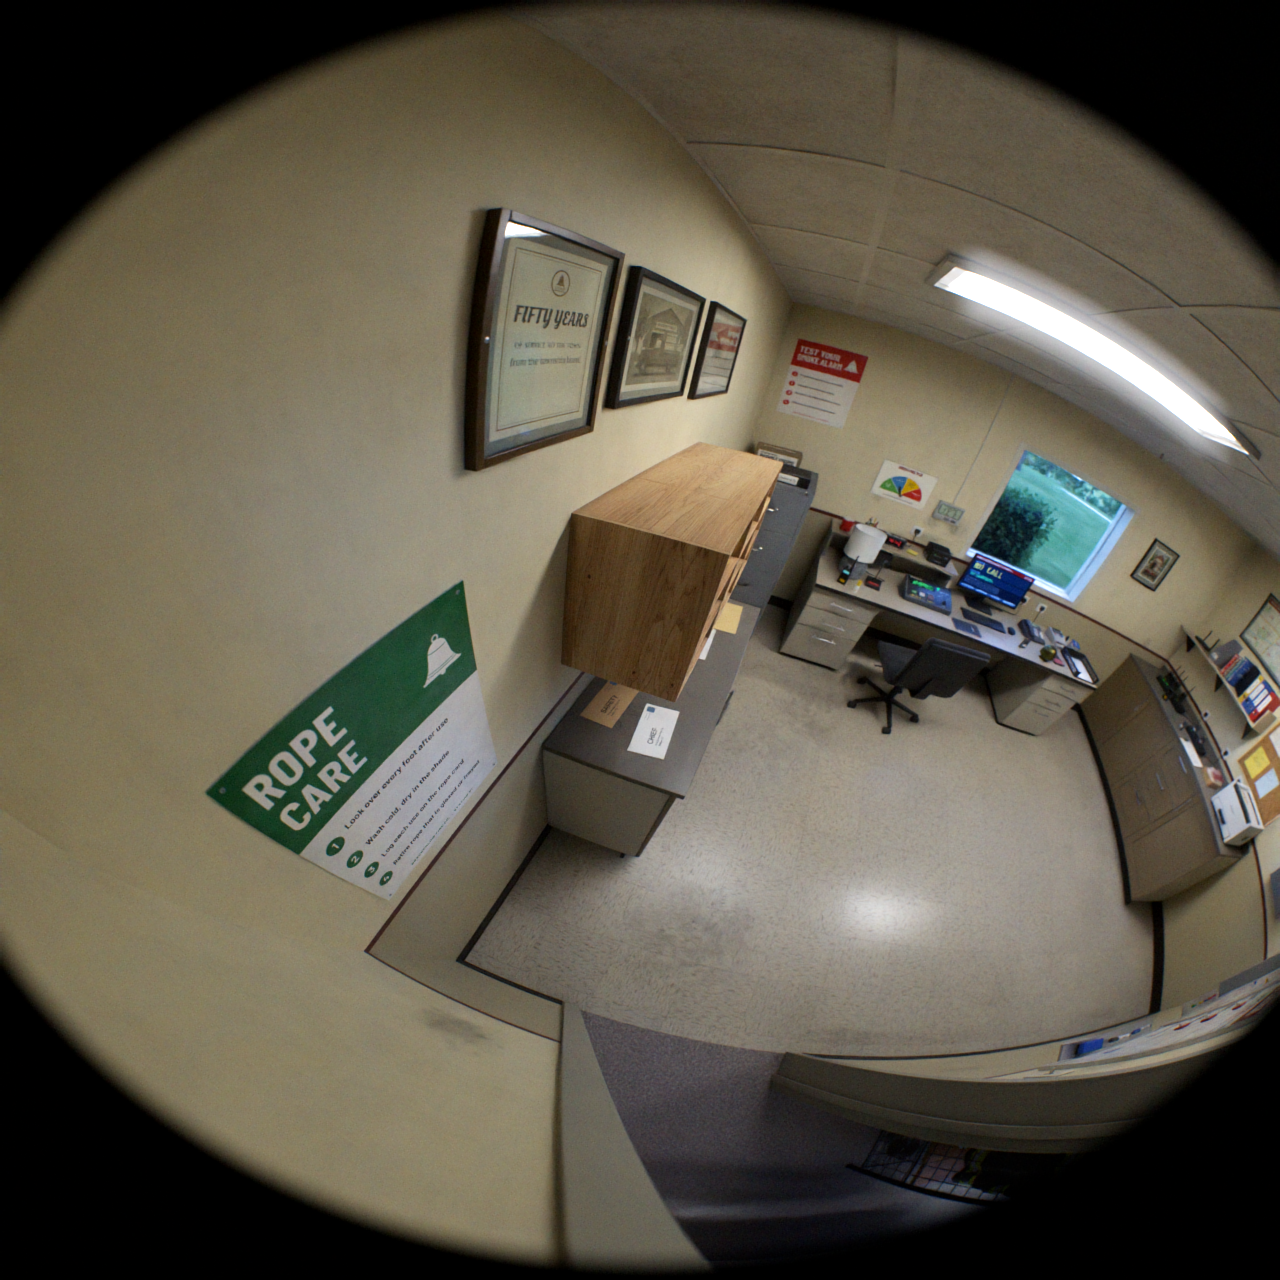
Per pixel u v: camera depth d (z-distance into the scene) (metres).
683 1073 0.973
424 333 0.320
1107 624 2.556
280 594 0.322
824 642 2.936
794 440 2.730
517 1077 0.269
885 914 1.647
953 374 2.020
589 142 0.249
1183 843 1.257
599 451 0.826
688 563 0.833
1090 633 2.676
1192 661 2.077
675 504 0.951
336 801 0.475
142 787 0.198
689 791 2.161
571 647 1.106
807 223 0.711
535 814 1.543
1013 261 0.475
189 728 0.251
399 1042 0.240
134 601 0.181
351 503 0.361
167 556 0.199
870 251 0.792
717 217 0.665
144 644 0.197
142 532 0.171
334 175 0.106
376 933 0.640
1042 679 2.490
